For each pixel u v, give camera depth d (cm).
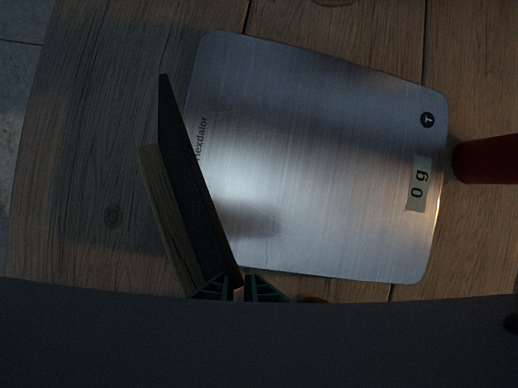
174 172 16.4
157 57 31.3
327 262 31.6
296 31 33.4
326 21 33.9
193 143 29.3
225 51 29.4
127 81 31.0
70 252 30.6
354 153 31.7
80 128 30.4
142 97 31.3
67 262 30.6
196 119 29.3
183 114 29.1
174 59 31.6
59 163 30.1
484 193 37.9
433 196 33.3
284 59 30.3
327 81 31.0
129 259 31.6
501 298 5.7
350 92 31.4
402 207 32.7
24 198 29.6
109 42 30.4
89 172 30.7
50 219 30.1
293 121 30.6
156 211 18.1
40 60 29.3
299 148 30.8
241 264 30.3
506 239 38.9
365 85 31.7
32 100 29.3
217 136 29.6
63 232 30.4
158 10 31.1
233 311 5.1
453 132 36.9
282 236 30.8
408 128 32.6
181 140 13.0
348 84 31.4
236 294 33.4
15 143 108.7
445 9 36.4
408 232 32.9
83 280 30.9
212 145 29.6
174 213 18.3
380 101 32.0
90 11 29.9
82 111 30.3
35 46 108.3
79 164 30.5
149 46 31.1
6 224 109.0
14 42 106.9
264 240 30.6
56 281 30.4
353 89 31.5
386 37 35.1
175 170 15.9
